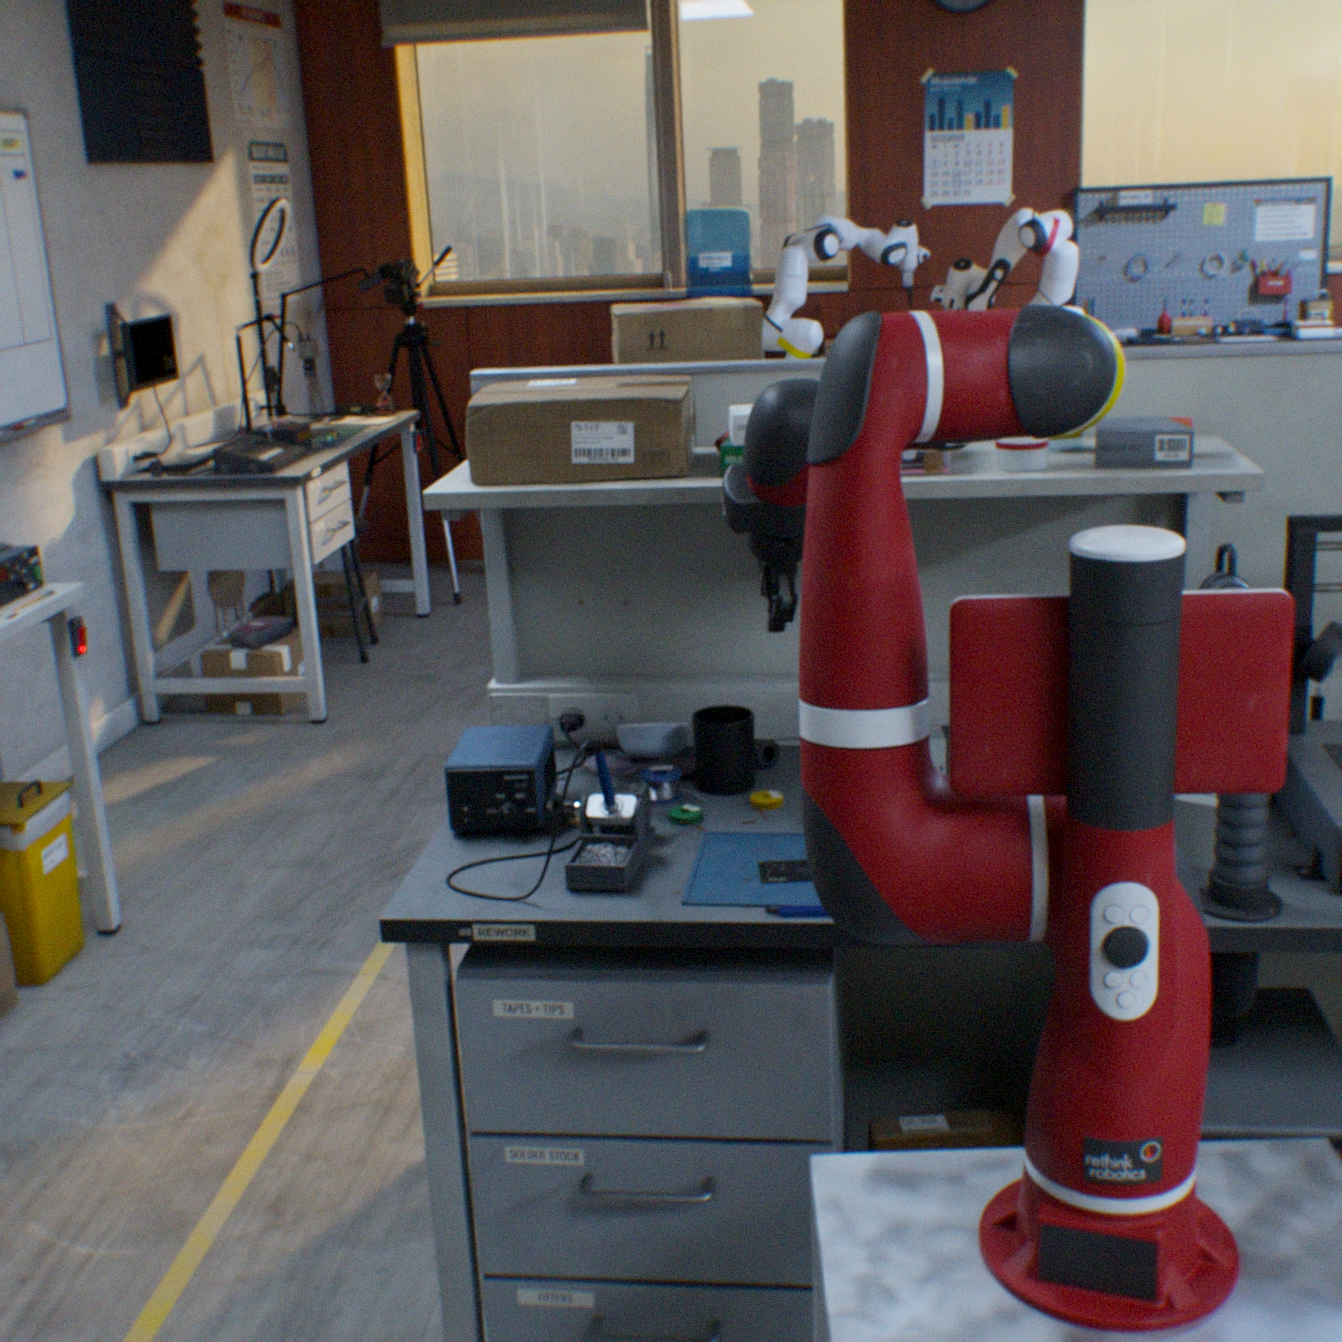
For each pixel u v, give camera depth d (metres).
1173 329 6.308
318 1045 3.117
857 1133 2.496
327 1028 3.178
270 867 3.948
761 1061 1.824
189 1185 2.696
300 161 6.592
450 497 2.000
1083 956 1.278
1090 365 1.298
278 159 6.344
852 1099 2.481
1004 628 1.263
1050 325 1.300
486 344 6.811
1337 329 5.994
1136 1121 1.282
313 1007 3.263
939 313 1.313
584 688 2.296
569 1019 1.837
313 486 4.900
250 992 3.336
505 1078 1.867
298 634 5.239
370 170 6.671
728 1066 1.831
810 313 6.625
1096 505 2.196
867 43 6.323
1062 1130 1.307
